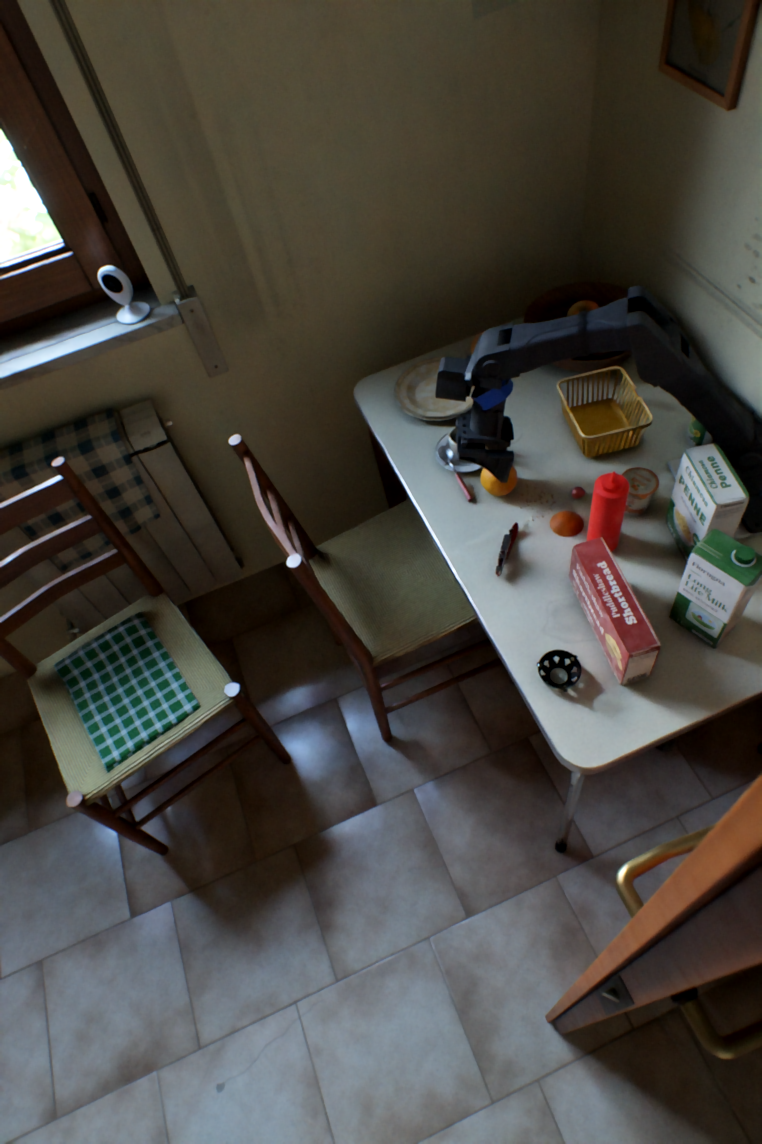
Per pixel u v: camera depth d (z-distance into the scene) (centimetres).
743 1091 142.4
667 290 156.6
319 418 192.8
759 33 109.9
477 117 148.1
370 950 165.6
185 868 181.8
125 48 117.4
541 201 168.9
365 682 163.8
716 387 112.6
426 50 134.9
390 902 170.7
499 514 136.2
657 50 131.2
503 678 199.1
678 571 124.0
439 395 122.6
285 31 124.1
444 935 165.2
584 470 139.4
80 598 192.0
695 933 35.2
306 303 165.3
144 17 115.3
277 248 152.8
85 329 151.0
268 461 197.4
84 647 166.2
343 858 177.9
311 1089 152.3
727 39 114.8
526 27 138.6
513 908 166.4
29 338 151.9
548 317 162.1
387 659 158.0
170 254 141.3
